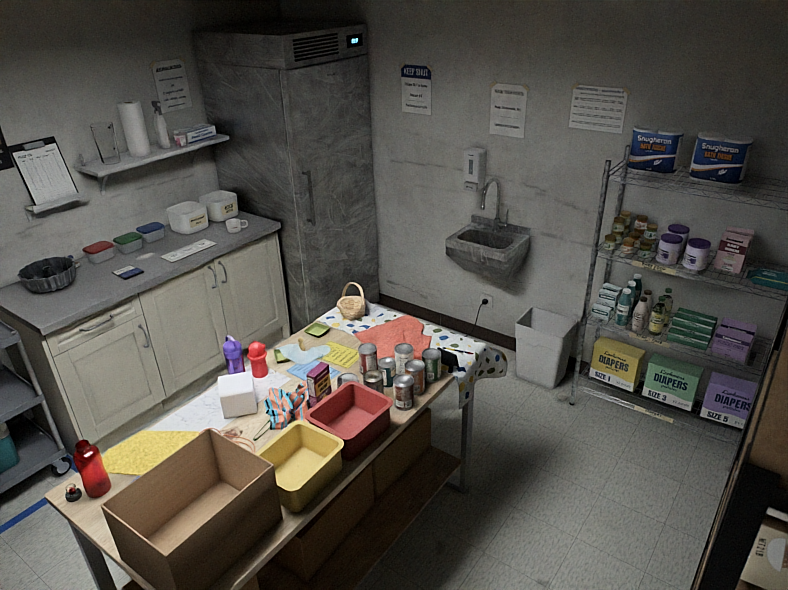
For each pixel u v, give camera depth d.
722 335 2.847
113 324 3.034
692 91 2.758
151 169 3.564
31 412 3.372
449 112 3.559
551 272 3.597
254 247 3.674
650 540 2.686
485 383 3.713
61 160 3.095
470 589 2.501
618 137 3.040
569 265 3.506
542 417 3.424
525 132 3.326
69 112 3.100
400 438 2.689
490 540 2.709
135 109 3.197
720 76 2.669
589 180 3.223
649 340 3.046
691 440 3.230
